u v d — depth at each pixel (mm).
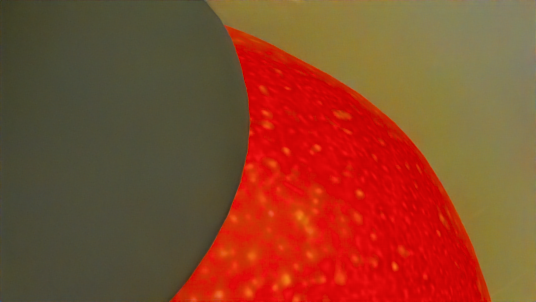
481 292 82
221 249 66
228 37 58
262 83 75
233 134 54
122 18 50
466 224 127
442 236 78
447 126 122
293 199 69
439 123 122
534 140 121
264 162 70
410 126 122
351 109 79
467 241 86
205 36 55
